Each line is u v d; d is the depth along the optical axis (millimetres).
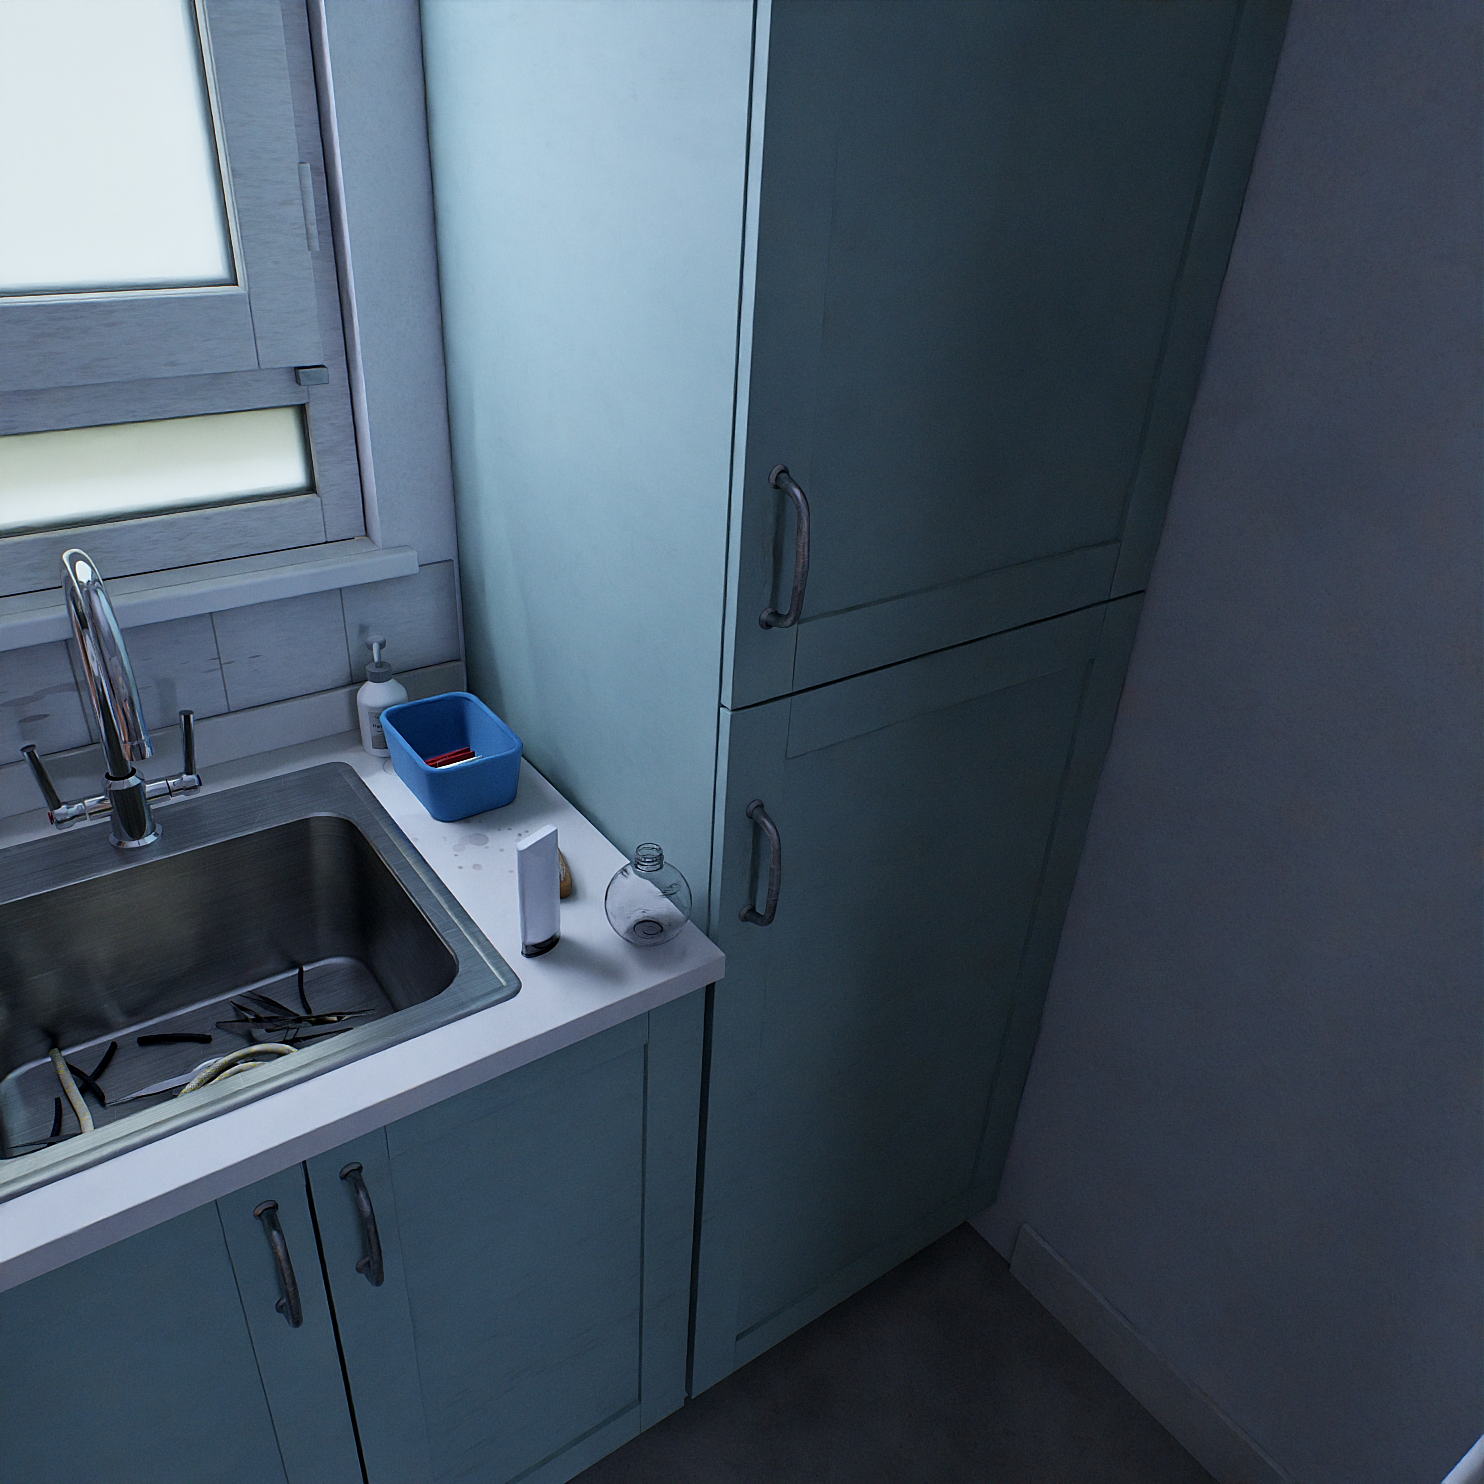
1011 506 1184
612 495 1141
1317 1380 1488
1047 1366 1801
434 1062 1036
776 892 1154
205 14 1134
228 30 1147
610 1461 1646
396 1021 1073
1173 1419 1707
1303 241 1139
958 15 893
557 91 1035
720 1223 1457
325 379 1348
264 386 1329
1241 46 1072
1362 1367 1426
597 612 1232
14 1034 1248
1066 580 1281
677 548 1069
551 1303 1335
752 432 945
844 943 1357
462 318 1314
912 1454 1677
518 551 1354
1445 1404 1345
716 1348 1596
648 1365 1508
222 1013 1351
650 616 1142
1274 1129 1441
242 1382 1100
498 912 1219
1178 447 1292
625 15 926
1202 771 1391
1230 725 1344
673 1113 1295
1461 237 1028
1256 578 1271
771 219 868
